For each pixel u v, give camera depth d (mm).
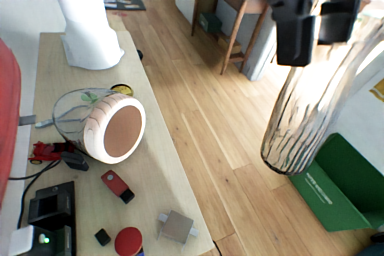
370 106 1242
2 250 318
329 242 1251
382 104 1187
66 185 378
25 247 236
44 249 266
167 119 1689
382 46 3603
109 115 329
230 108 1905
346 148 1396
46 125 456
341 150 1429
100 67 615
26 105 509
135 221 362
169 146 479
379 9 2744
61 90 538
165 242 349
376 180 1273
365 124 1288
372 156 1294
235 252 1130
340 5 183
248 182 1429
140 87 597
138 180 413
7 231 338
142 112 422
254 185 1422
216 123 1750
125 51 706
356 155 1347
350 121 1366
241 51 2226
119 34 774
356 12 179
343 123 1411
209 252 1109
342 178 1461
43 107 493
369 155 1308
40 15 840
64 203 332
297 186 1435
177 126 1657
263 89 2193
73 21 513
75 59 595
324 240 1254
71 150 416
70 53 632
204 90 2016
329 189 1185
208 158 1506
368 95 1239
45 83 545
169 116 1714
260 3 1707
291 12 143
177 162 455
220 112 1847
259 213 1297
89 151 341
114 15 2756
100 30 552
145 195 395
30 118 464
